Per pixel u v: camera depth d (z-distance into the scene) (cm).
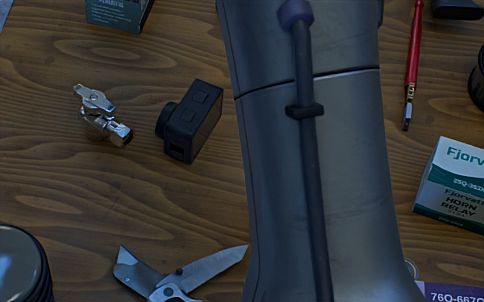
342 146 33.4
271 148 33.8
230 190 86.8
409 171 89.4
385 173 34.8
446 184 81.7
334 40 32.4
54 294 79.6
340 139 33.3
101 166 87.3
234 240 83.8
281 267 35.0
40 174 86.3
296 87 32.0
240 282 81.4
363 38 32.9
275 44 32.3
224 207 85.7
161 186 86.5
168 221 84.4
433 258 84.2
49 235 82.8
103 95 85.2
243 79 34.2
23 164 86.8
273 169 34.0
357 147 33.6
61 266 81.1
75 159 87.6
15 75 92.7
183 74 94.3
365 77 33.3
